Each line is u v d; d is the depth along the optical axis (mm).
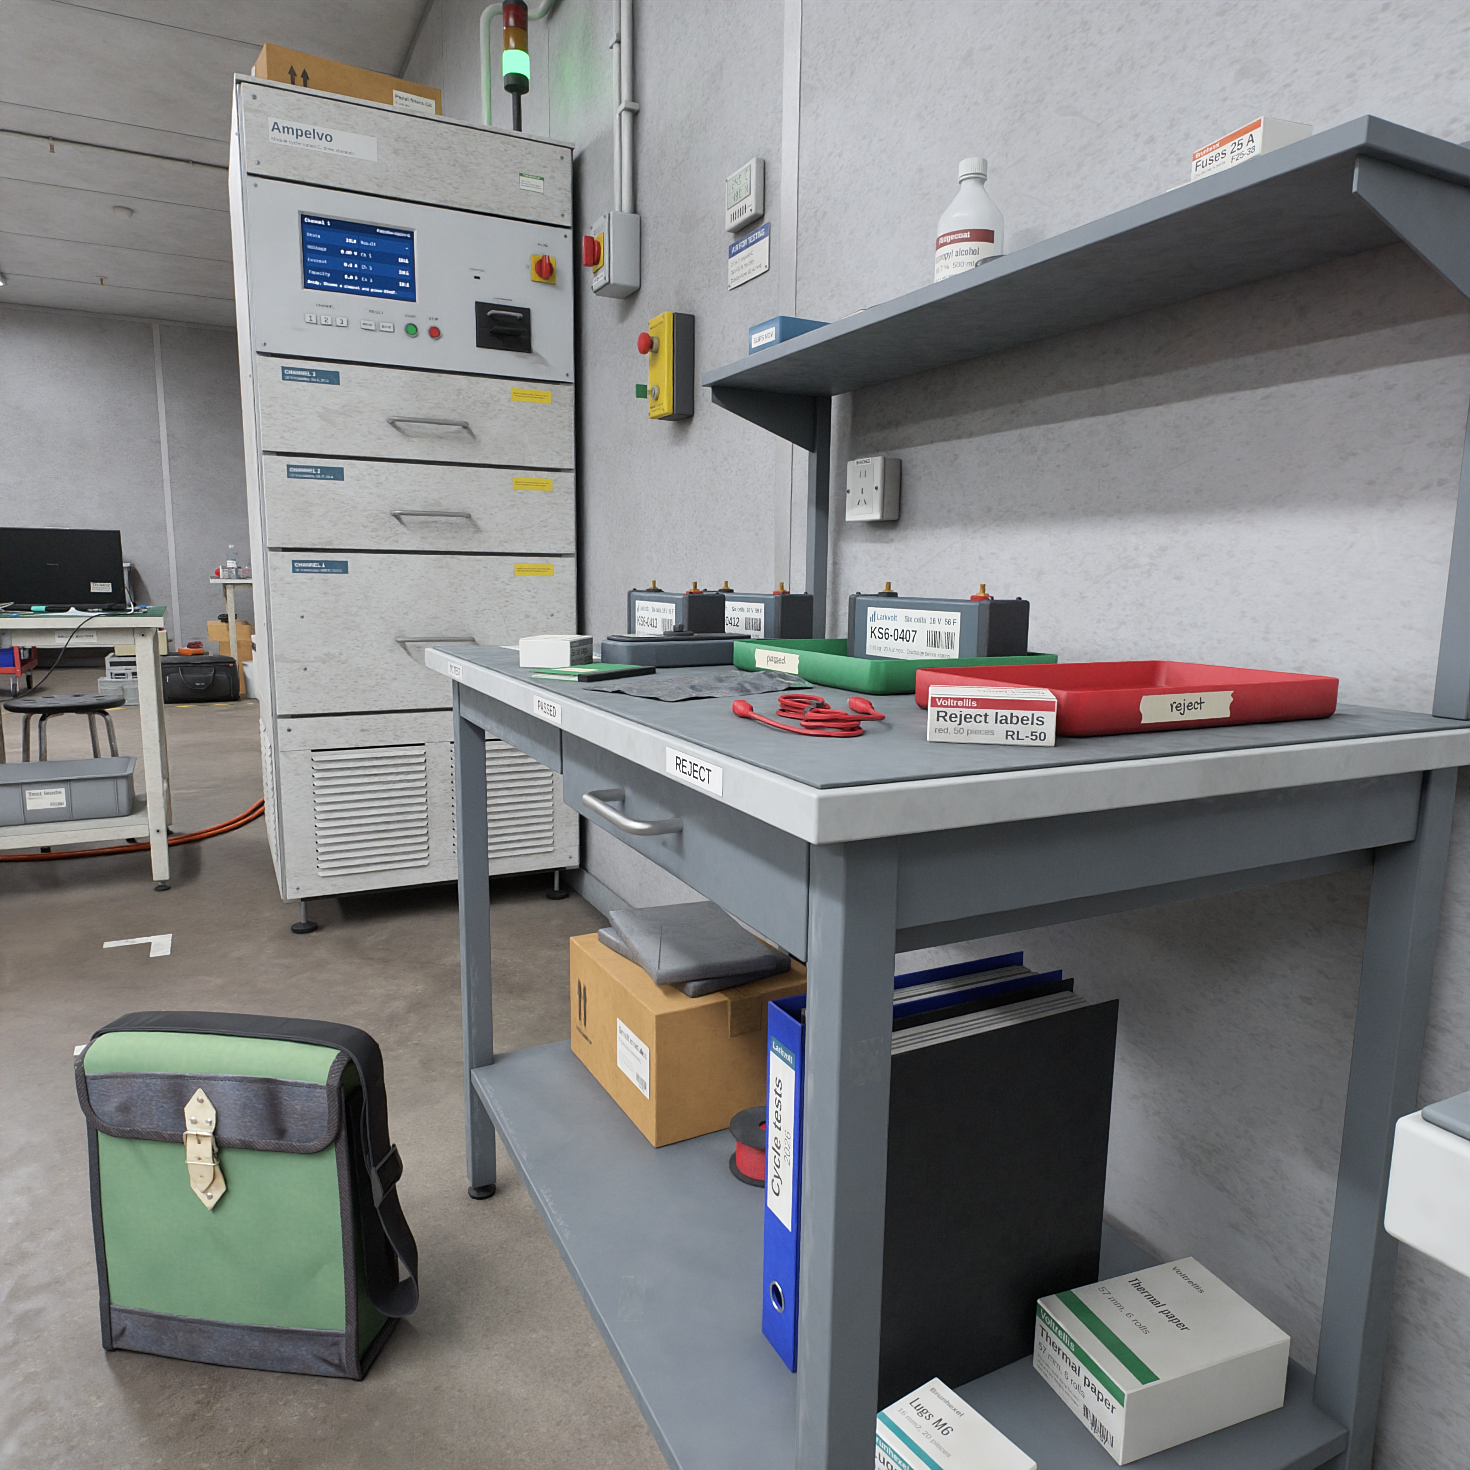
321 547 2361
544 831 2702
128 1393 1111
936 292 992
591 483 2587
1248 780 629
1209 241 808
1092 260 860
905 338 1152
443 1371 1147
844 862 527
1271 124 795
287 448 2300
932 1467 739
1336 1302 841
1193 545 1020
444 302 2404
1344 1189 829
